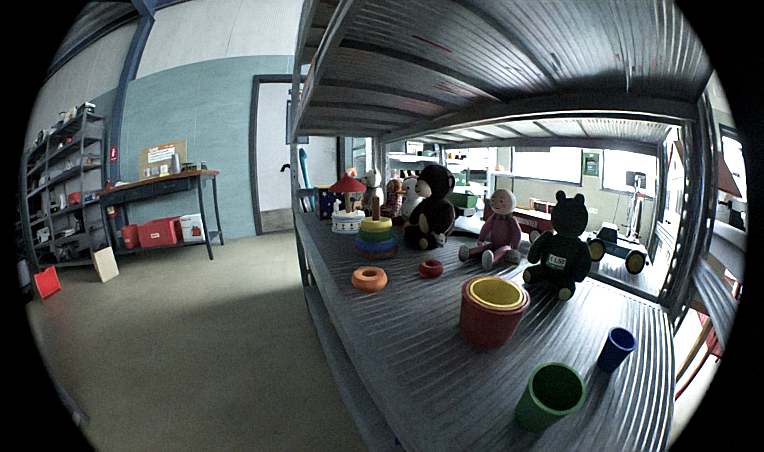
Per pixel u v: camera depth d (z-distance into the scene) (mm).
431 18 177
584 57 145
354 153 2823
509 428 94
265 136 2331
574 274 245
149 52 990
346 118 694
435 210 522
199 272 1349
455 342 213
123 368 267
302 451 335
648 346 80
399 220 745
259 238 2338
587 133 483
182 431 221
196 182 1542
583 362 128
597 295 233
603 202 2242
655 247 292
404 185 703
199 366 535
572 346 158
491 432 95
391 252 473
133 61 832
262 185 2455
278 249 2001
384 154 1159
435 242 504
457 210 811
